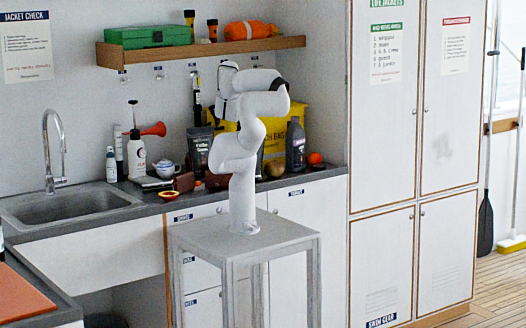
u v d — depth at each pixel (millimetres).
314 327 2964
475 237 4086
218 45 3344
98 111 3359
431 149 3779
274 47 3506
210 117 3519
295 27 3648
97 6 3266
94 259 2893
